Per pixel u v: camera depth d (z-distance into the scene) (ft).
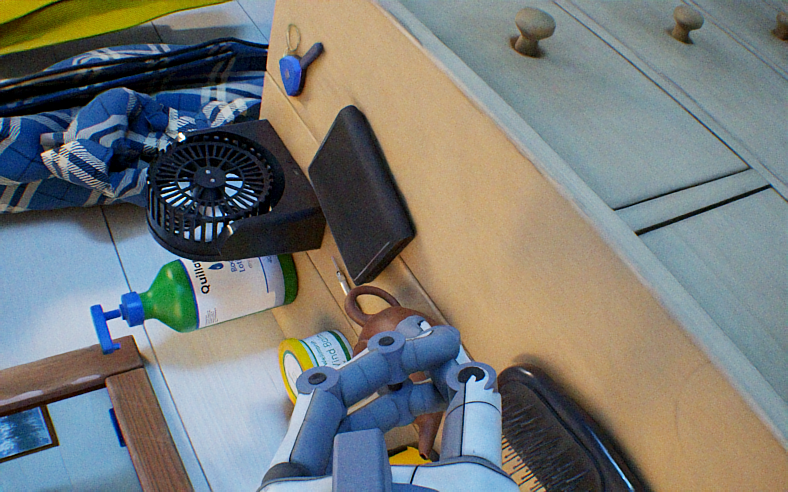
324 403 0.800
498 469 0.670
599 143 1.390
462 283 1.428
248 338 2.513
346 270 1.894
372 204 1.565
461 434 0.751
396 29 1.424
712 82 1.817
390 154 1.560
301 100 1.903
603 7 2.008
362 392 0.855
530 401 1.200
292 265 2.197
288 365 2.001
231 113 2.682
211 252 1.853
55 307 2.384
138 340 2.381
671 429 1.012
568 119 1.429
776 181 1.495
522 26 1.550
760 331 1.088
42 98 2.426
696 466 0.979
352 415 0.884
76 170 2.304
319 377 0.842
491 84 1.455
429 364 0.888
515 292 1.284
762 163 1.550
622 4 2.082
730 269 1.193
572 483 1.097
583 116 1.456
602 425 1.149
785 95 1.931
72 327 2.344
